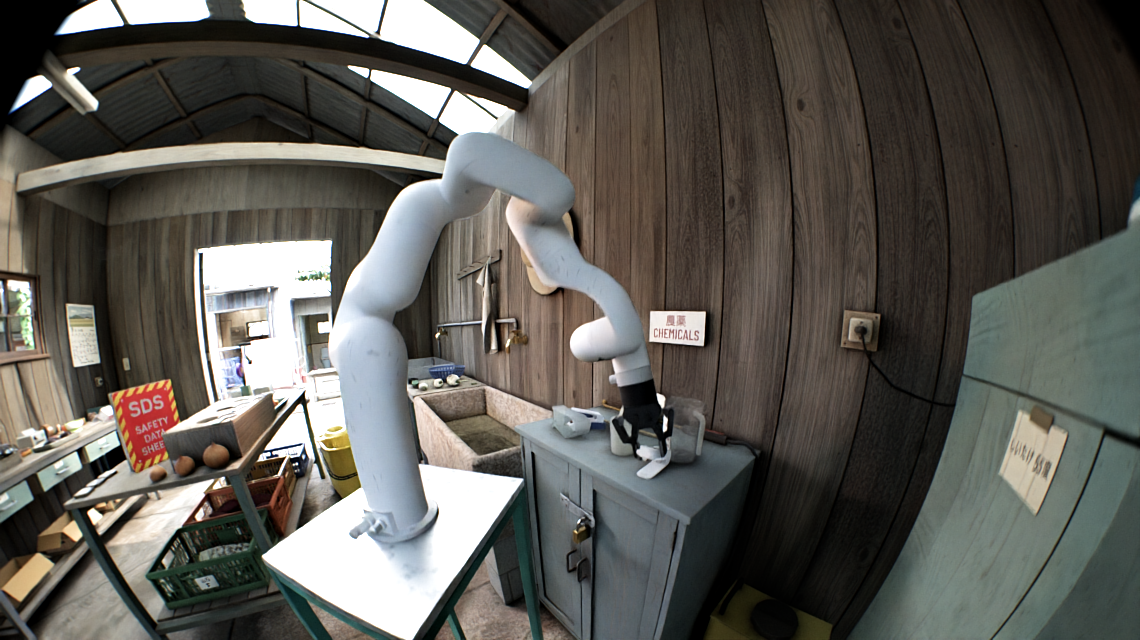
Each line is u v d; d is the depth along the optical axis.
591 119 0.964
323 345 8.316
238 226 1.536
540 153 1.249
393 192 2.558
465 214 0.403
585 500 0.712
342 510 0.395
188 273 1.284
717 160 0.664
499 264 1.702
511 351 1.731
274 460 1.376
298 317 5.999
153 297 1.056
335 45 0.547
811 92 0.424
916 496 0.445
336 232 2.271
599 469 0.646
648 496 0.539
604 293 0.442
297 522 1.121
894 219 0.401
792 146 0.513
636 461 0.686
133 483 0.328
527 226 0.418
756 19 0.418
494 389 1.907
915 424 0.443
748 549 0.799
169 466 0.478
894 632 0.300
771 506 0.735
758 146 0.574
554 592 0.985
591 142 0.992
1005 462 0.171
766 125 0.538
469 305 2.174
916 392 0.436
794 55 0.406
